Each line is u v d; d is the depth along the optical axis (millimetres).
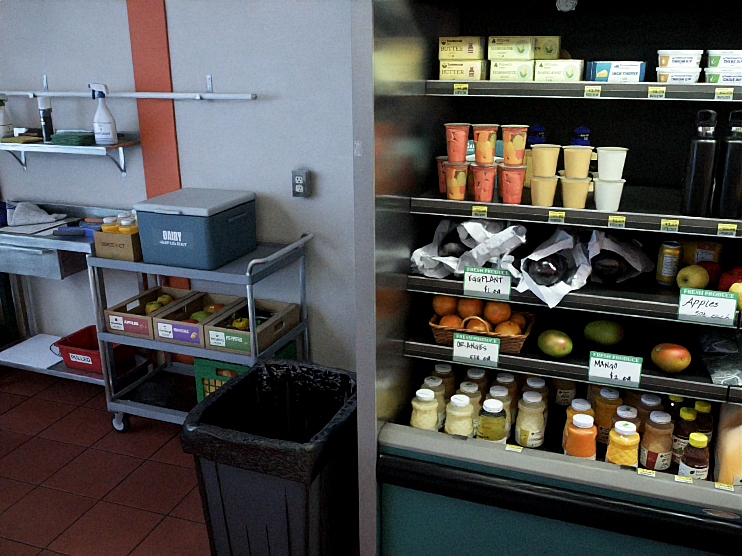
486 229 2083
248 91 3087
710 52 1881
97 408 3551
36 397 3668
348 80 2908
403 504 2131
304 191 3076
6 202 3524
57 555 2512
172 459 3104
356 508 2532
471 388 2212
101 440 3258
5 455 3143
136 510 2759
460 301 2204
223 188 3281
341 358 3322
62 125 3514
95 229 3221
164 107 3256
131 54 3247
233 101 3128
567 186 1956
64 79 3426
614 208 1937
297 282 3286
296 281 3286
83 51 3338
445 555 2131
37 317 3982
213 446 2137
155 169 3377
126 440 3257
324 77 2942
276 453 2054
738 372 1908
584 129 2179
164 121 3279
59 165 3596
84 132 3472
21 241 3284
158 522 2688
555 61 1991
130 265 2959
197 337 3011
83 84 3394
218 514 2271
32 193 3720
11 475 2990
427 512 2107
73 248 3179
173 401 3290
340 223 3115
